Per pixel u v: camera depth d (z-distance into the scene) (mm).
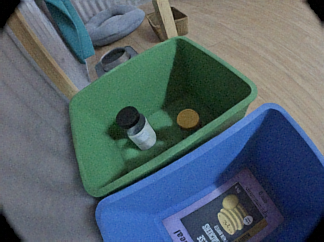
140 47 995
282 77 605
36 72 322
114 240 208
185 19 901
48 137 286
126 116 432
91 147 372
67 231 170
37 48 281
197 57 419
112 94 471
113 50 975
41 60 308
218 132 316
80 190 301
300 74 584
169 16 397
